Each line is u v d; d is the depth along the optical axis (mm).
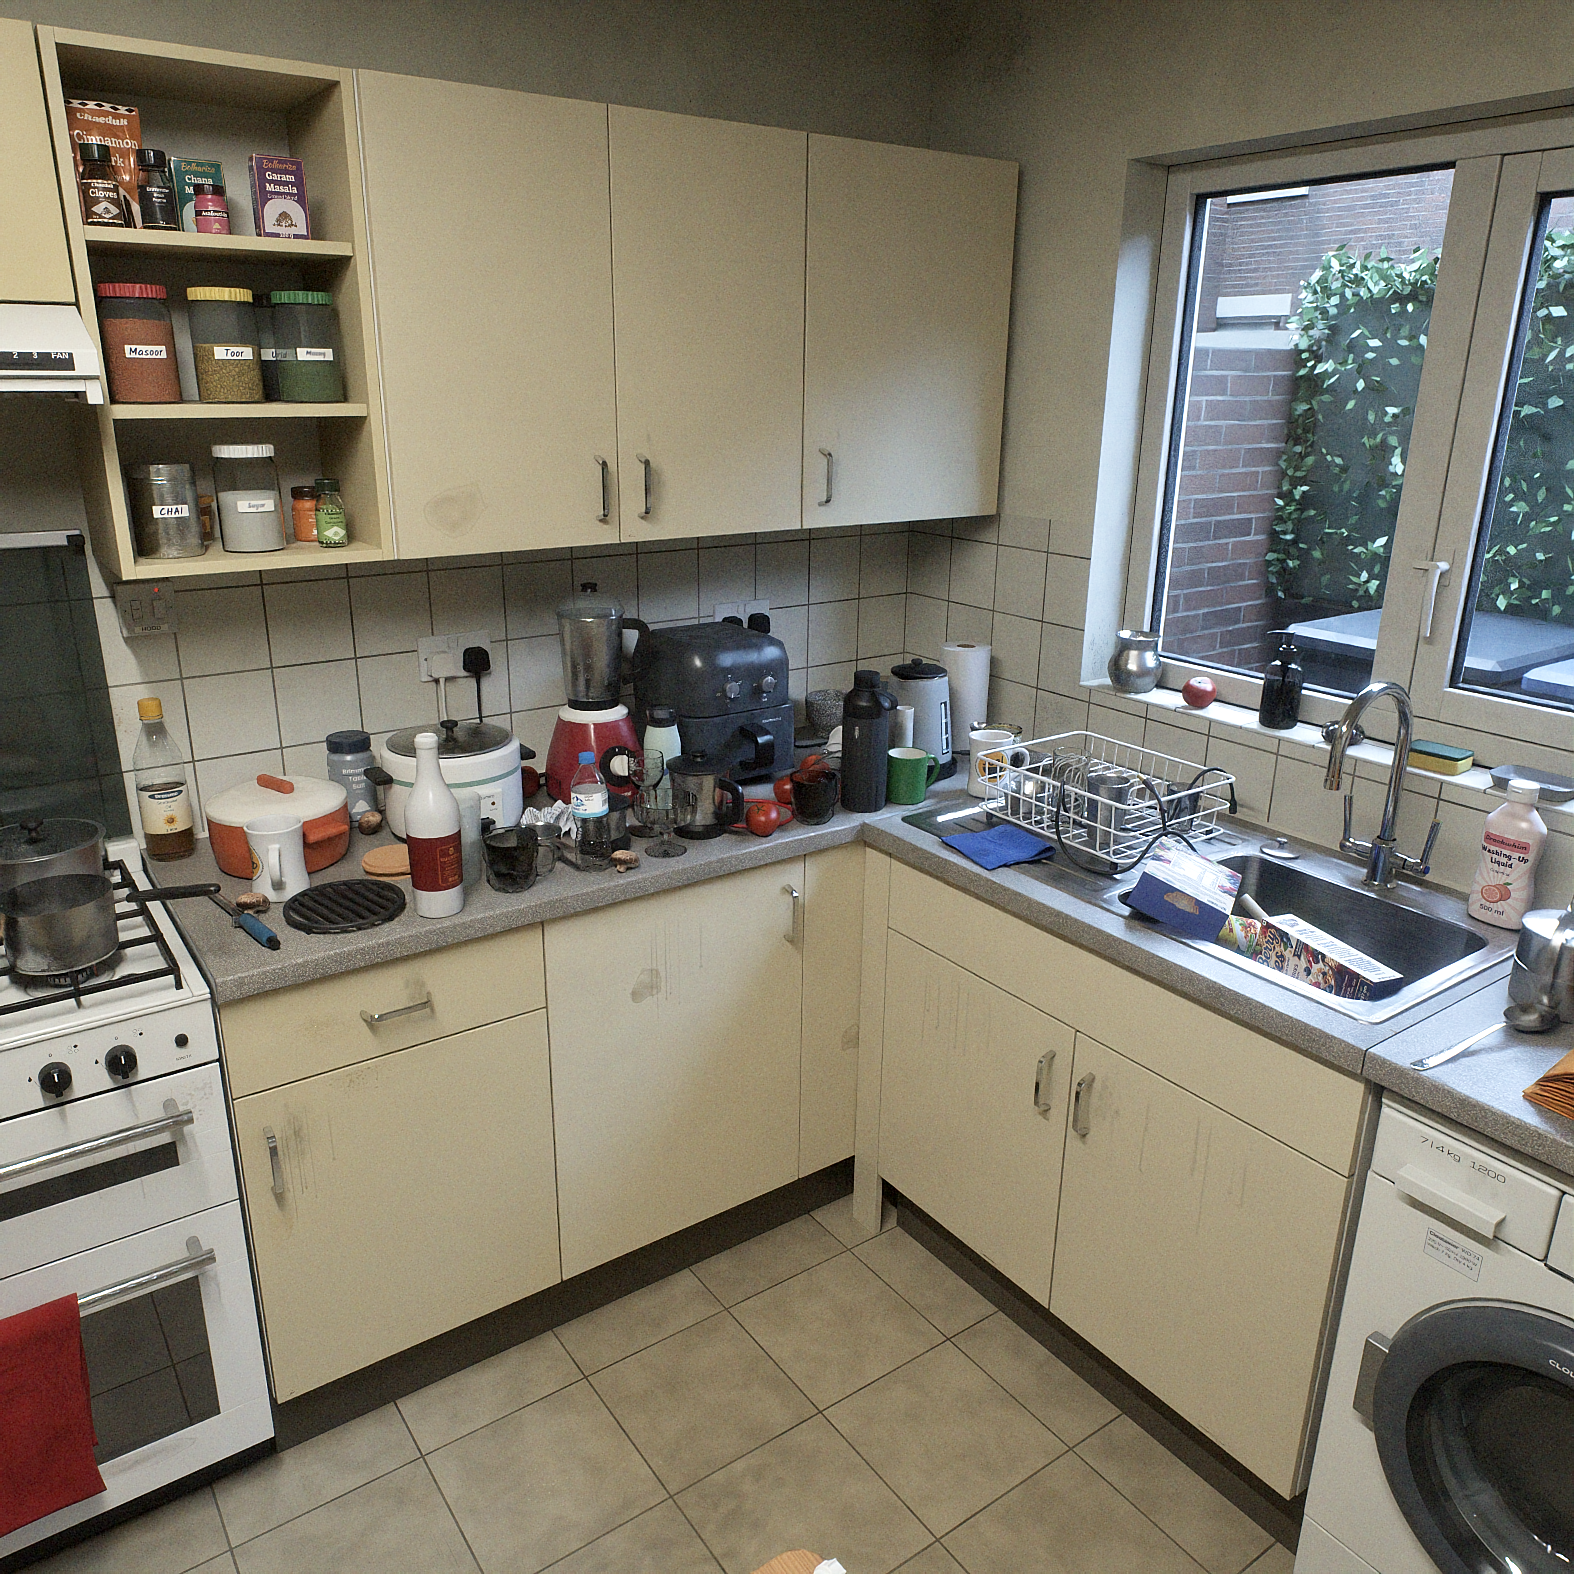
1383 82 1922
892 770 2403
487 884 2023
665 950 2160
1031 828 2240
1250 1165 1754
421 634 2356
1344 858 2167
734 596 2745
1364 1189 1665
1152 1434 2093
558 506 2103
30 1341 1627
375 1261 1987
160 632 2062
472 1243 2088
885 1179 2510
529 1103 2079
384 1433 2088
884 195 2315
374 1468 2022
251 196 1813
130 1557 1867
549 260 1983
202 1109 1749
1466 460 2036
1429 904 1975
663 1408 2144
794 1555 1057
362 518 2027
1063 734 2455
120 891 2045
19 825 1873
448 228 1881
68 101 1689
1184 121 2212
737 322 2208
